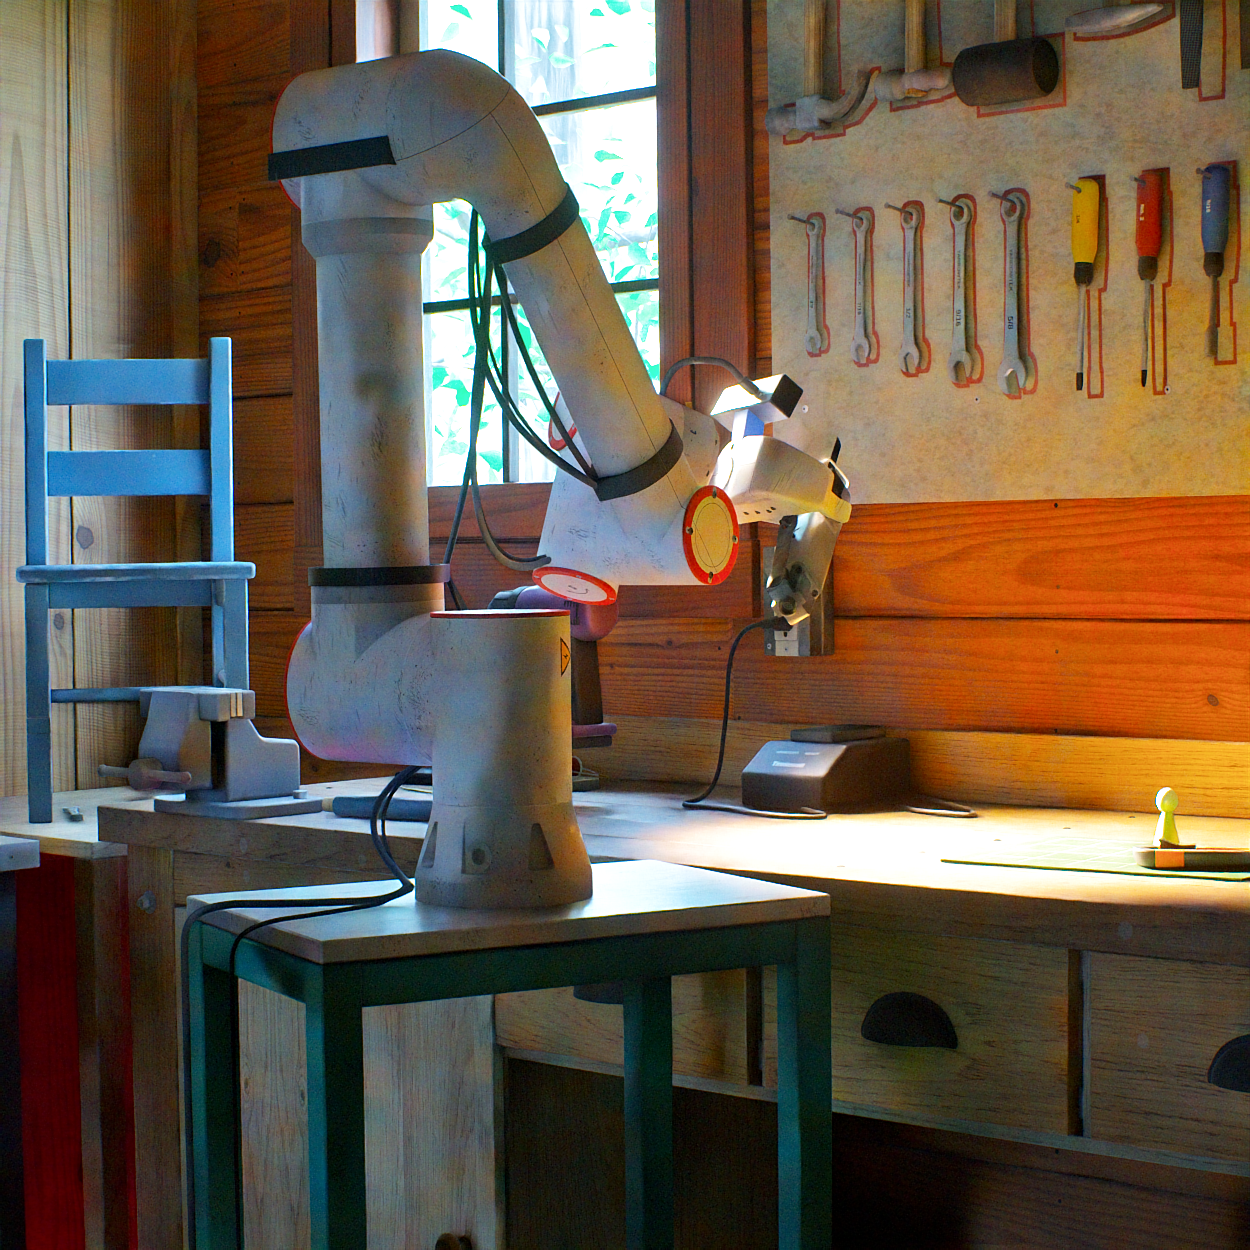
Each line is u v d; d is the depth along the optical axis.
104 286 3.776
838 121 3.045
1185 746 2.765
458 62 2.182
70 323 3.735
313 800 2.940
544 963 2.059
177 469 3.572
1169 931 2.094
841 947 2.358
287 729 3.788
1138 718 2.828
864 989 2.342
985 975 2.252
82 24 3.741
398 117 2.171
